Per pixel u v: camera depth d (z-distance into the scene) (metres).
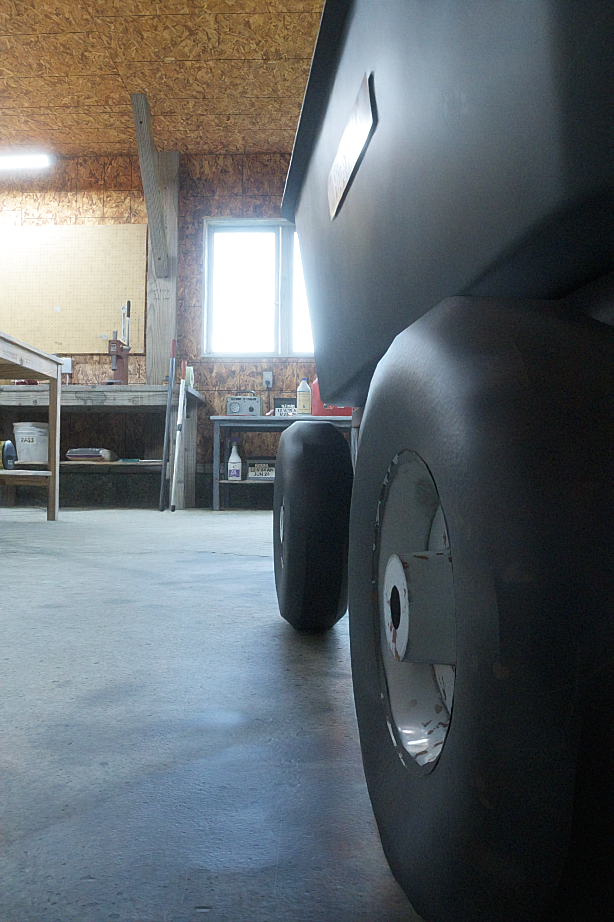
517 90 0.288
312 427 0.828
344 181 0.622
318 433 0.813
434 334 0.252
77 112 4.472
